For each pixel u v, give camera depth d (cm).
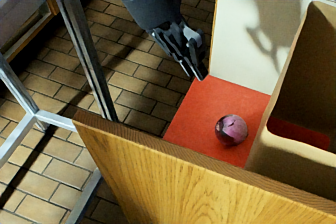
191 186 35.2
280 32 60.7
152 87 154.8
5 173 128.7
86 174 130.9
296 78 60.7
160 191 40.7
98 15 176.2
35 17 151.1
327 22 48.8
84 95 149.8
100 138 32.8
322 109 65.1
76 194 126.6
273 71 69.7
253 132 70.5
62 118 126.4
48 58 159.0
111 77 156.0
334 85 58.7
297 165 39.0
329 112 65.1
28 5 57.3
